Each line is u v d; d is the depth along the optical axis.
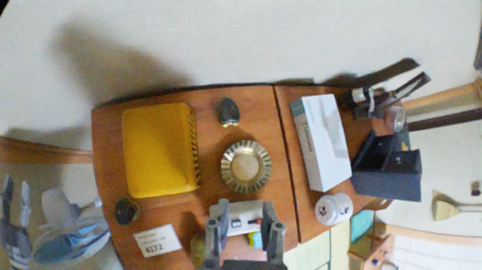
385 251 1.234
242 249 0.335
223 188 0.337
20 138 0.179
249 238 0.328
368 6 0.136
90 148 0.670
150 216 0.283
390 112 0.529
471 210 0.383
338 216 0.335
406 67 0.336
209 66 0.279
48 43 0.070
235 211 0.275
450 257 0.465
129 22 0.123
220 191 0.334
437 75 0.368
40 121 0.195
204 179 0.326
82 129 0.376
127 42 0.152
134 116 0.221
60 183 0.449
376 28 0.183
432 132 0.896
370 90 0.365
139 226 0.272
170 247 0.285
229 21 0.173
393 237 1.329
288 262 1.184
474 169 0.423
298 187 0.394
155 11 0.124
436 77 0.395
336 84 0.495
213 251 0.127
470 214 0.383
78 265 0.364
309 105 0.364
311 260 1.261
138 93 0.302
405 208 1.206
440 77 0.386
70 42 0.096
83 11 0.072
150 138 0.227
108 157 0.265
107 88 0.235
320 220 0.369
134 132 0.219
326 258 1.321
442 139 0.793
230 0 0.137
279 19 0.180
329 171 0.366
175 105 0.245
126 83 0.247
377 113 0.311
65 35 0.082
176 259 0.287
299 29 0.204
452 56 0.181
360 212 1.428
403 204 1.236
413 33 0.165
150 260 0.267
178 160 0.238
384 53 0.269
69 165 0.553
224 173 0.326
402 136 0.618
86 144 0.565
